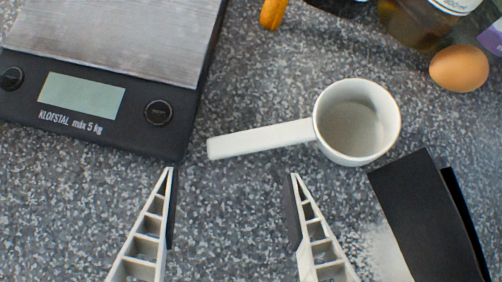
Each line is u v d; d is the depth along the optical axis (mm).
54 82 215
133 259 102
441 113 278
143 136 215
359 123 249
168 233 112
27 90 211
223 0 258
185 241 214
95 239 204
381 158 255
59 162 215
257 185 233
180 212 219
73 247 200
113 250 204
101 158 221
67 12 229
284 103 255
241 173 233
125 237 208
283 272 217
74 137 211
